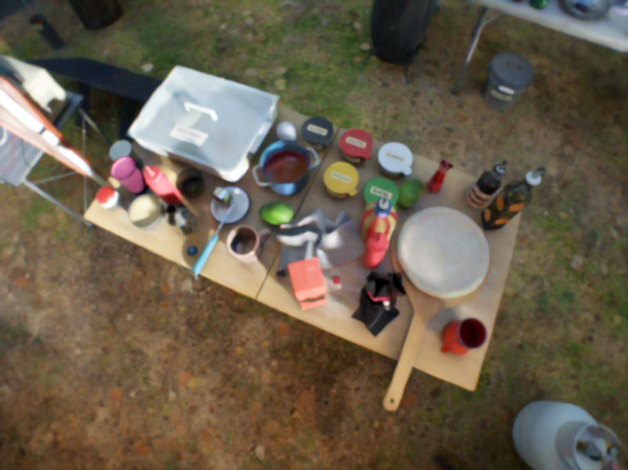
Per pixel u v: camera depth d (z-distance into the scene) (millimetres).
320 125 1154
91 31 2626
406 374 935
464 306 1007
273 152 1131
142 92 2080
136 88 2123
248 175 1162
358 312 995
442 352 912
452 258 1042
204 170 1160
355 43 2490
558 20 1564
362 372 1757
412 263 1037
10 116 1213
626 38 1521
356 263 1057
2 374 1765
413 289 1017
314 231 1084
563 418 1364
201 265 1045
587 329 1791
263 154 1093
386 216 926
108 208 1109
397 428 1663
